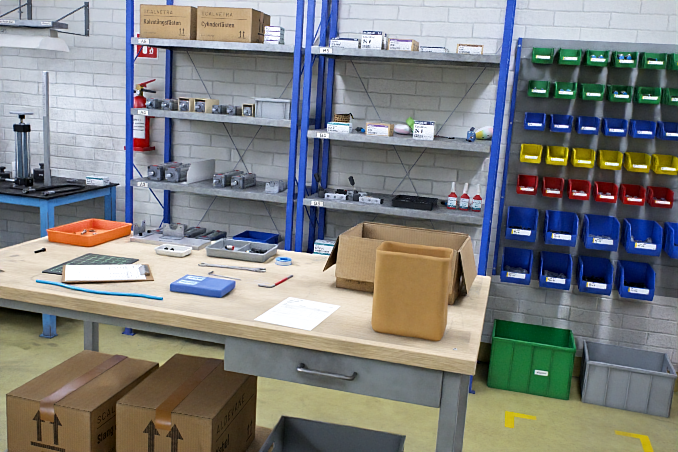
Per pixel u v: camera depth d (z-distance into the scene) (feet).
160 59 12.842
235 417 6.878
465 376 7.138
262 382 10.731
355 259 6.175
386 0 11.559
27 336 11.965
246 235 12.732
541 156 11.318
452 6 11.295
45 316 11.897
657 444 9.569
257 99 11.024
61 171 13.845
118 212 13.660
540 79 11.113
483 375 11.577
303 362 5.203
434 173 11.855
